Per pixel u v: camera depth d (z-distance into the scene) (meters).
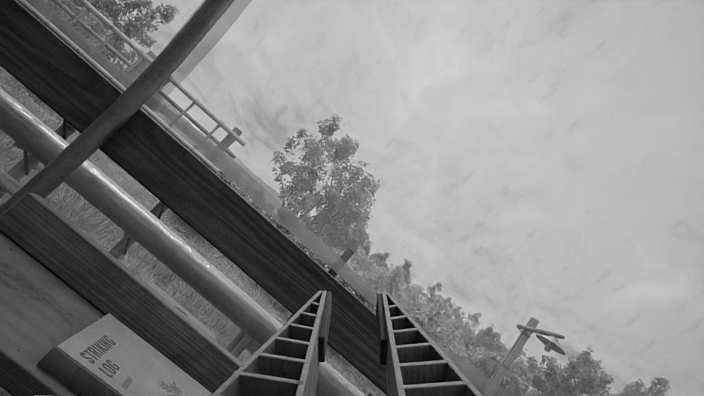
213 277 0.598
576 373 39.160
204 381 0.457
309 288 0.582
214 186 0.570
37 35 0.545
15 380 0.284
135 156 0.553
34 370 0.290
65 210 4.533
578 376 38.821
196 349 0.458
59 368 0.299
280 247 0.580
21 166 3.202
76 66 0.550
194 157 0.569
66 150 0.512
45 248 0.439
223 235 0.566
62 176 0.514
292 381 0.095
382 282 13.963
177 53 0.528
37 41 0.544
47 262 0.438
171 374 0.401
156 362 0.399
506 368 3.896
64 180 0.522
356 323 0.591
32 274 0.405
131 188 10.580
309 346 0.112
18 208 0.437
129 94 0.523
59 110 0.540
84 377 0.302
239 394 0.098
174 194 0.558
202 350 0.460
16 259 0.408
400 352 0.113
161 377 0.380
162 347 0.452
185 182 0.563
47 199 4.739
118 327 0.403
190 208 0.561
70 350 0.311
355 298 0.595
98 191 0.576
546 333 3.695
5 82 11.059
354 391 0.630
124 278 0.451
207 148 0.564
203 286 0.593
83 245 0.446
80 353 0.317
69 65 0.549
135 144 0.555
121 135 0.552
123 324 0.417
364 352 0.589
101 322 0.386
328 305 0.145
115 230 5.885
